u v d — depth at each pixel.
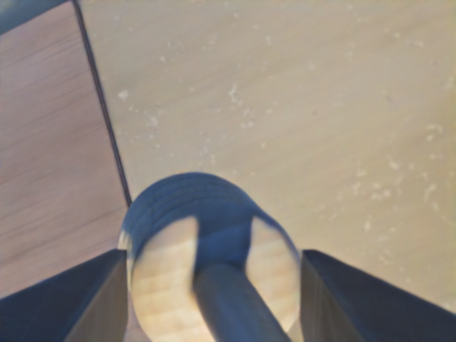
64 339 0.111
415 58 0.422
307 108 0.435
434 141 0.411
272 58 0.446
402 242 0.406
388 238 0.409
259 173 0.436
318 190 0.424
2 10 0.507
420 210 0.407
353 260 0.412
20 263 0.462
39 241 0.461
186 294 0.144
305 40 0.442
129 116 0.466
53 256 0.457
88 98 0.469
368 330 0.112
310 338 0.139
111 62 0.476
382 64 0.427
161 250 0.143
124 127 0.466
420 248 0.403
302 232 0.423
